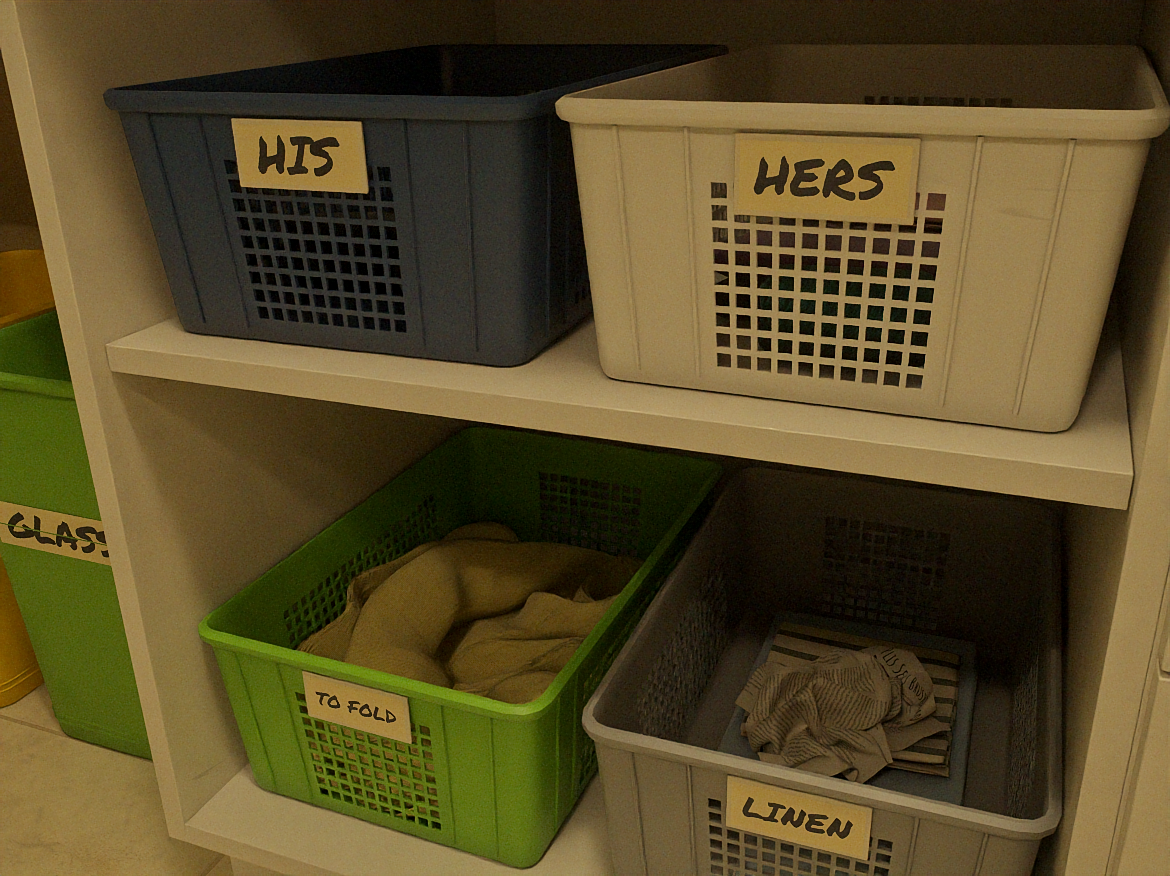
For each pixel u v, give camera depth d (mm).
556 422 589
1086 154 466
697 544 897
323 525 945
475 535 1096
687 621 880
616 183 556
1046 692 714
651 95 660
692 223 548
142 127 648
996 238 495
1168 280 465
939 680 902
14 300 1351
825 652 944
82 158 661
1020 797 741
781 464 1170
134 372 693
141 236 712
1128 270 684
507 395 595
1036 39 936
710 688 954
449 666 970
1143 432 479
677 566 861
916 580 1128
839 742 817
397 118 585
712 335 572
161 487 758
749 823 664
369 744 778
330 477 945
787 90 894
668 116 524
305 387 645
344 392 636
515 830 757
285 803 844
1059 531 904
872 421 548
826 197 512
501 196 585
